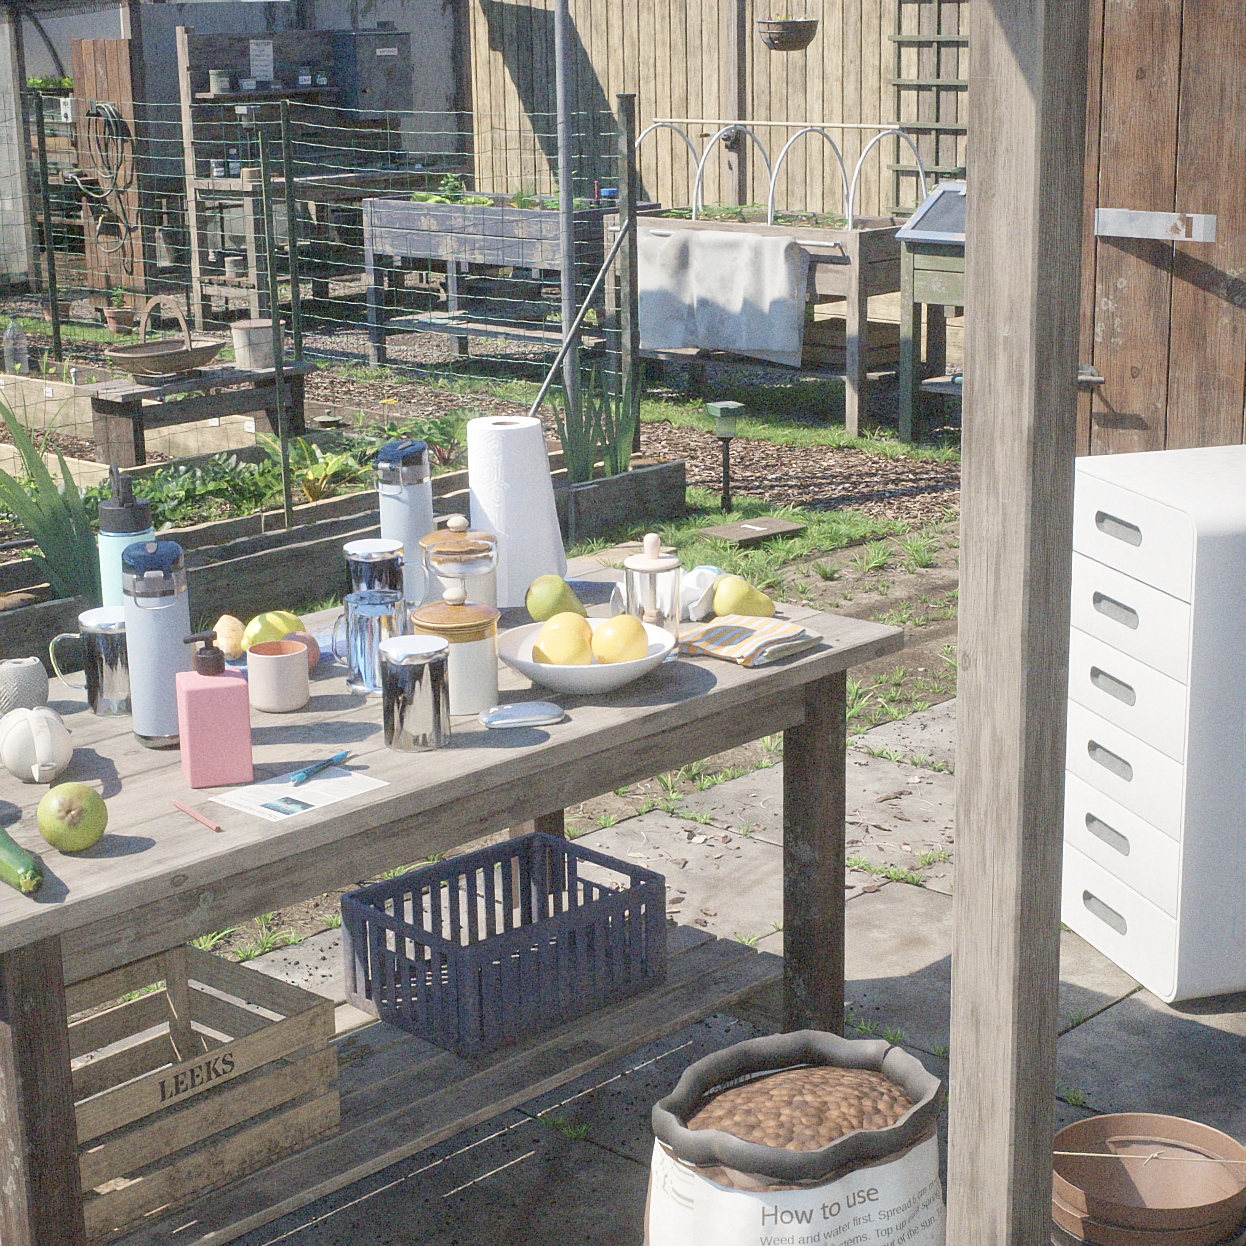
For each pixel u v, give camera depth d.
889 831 4.961
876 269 9.238
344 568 6.962
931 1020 4.046
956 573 7.169
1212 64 4.272
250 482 7.505
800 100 12.993
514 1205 3.448
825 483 8.488
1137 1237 2.625
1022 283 2.267
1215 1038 3.953
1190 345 4.410
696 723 3.315
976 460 2.346
